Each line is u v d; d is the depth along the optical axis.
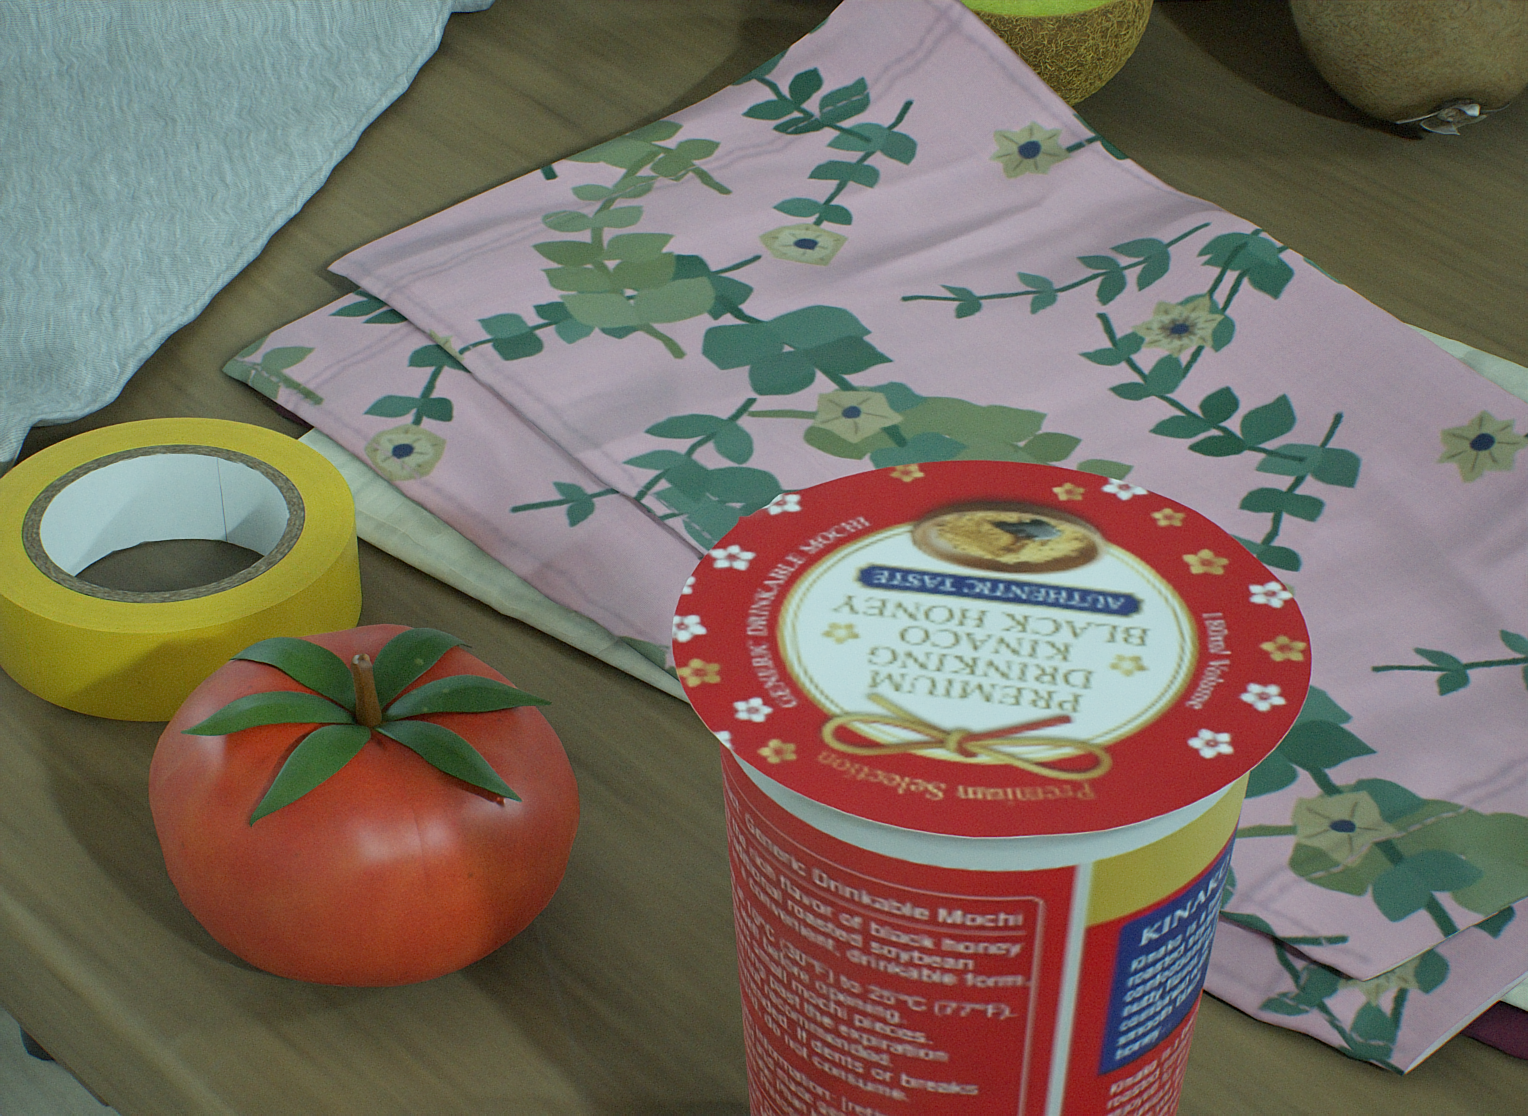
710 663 0.404
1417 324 0.653
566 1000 0.511
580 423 0.605
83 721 0.560
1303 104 0.717
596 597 0.577
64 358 0.636
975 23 0.680
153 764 0.506
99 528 0.590
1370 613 0.564
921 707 0.397
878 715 0.396
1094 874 0.393
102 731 0.558
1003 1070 0.413
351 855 0.484
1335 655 0.555
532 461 0.602
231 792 0.490
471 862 0.490
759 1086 0.442
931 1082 0.416
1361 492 0.588
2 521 0.571
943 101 0.681
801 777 0.388
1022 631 0.408
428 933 0.492
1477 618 0.563
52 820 0.542
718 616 0.410
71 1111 1.476
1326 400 0.604
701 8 0.748
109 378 0.629
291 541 0.568
